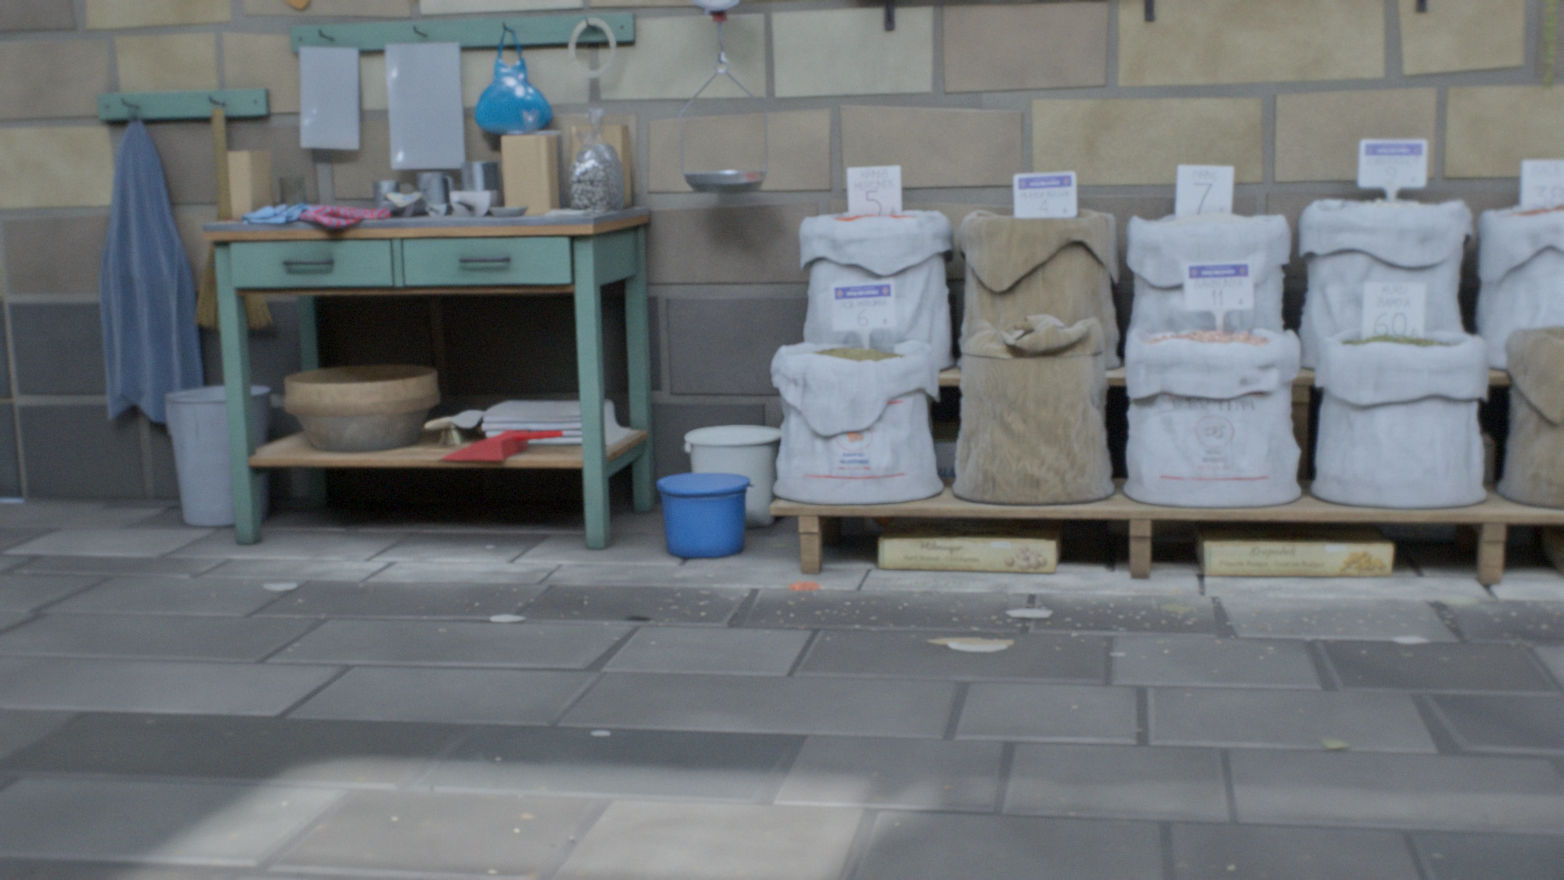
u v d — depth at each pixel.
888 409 4.188
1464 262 4.590
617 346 5.002
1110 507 4.098
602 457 4.524
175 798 2.901
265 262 4.566
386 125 5.018
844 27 4.760
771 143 4.842
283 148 5.075
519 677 3.500
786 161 4.843
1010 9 4.681
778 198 4.866
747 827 2.716
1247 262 4.196
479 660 3.621
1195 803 2.763
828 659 3.562
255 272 4.575
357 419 4.667
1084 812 2.741
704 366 4.967
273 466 4.847
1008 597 3.995
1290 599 3.918
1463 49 4.509
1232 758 2.955
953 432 4.819
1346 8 4.543
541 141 4.536
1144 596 3.972
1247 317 4.368
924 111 4.759
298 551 4.631
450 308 5.067
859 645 3.653
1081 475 4.140
